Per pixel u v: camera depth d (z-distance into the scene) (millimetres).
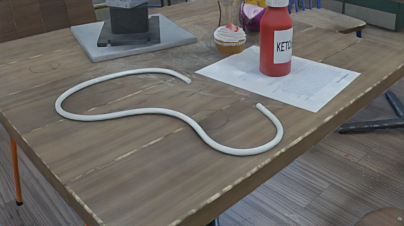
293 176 1589
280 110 618
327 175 1607
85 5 1370
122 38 812
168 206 402
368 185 1557
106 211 382
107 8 2985
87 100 598
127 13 830
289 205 1425
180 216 390
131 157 475
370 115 2100
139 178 439
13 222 1166
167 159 479
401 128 1987
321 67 787
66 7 1312
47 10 1251
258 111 611
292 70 765
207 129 552
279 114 606
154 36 837
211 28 978
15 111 541
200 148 508
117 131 526
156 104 607
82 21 1359
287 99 652
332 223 1349
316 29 1018
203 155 494
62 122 531
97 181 425
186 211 397
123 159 469
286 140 540
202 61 781
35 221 1193
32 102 572
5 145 1564
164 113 578
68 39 841
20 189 1236
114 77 678
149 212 390
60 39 837
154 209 395
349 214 1396
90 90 630
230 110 608
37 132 499
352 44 927
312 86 704
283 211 1393
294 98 657
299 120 593
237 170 471
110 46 788
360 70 785
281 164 520
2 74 649
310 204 1437
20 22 1161
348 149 1793
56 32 877
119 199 402
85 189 409
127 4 820
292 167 1645
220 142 525
